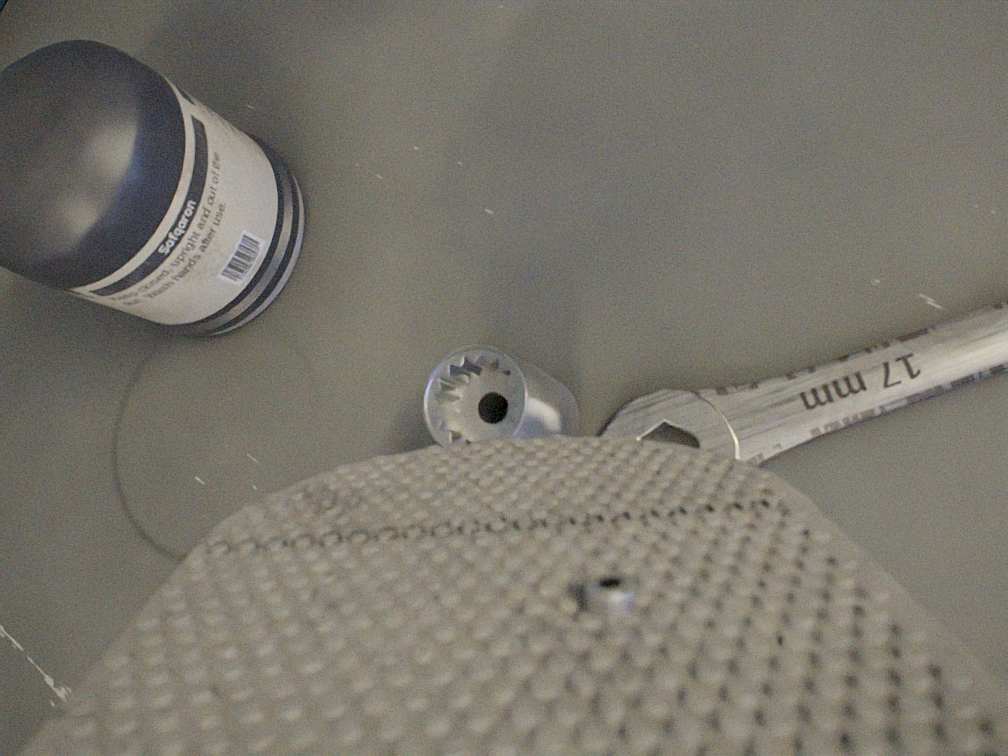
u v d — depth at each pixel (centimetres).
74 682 28.1
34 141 21.0
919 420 20.8
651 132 24.6
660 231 24.0
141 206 21.8
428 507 13.2
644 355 23.5
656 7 25.3
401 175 27.3
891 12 22.8
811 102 23.1
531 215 25.4
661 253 23.8
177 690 8.6
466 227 26.1
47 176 20.8
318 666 8.8
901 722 7.2
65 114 20.9
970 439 20.3
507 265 25.4
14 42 35.3
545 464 14.7
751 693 7.7
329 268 27.6
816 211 22.6
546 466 14.6
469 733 7.5
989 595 19.6
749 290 22.8
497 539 11.8
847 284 21.9
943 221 21.4
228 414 27.9
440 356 25.6
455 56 27.5
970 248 21.1
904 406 20.8
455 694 8.0
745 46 24.1
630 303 23.9
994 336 19.9
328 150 28.5
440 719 7.7
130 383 29.6
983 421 20.3
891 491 20.7
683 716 7.5
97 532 28.9
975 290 20.9
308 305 27.6
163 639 9.7
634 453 15.1
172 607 10.3
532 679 8.2
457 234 26.2
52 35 34.5
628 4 25.6
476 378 21.4
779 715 7.3
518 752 7.2
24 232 21.3
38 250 21.5
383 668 8.7
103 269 22.4
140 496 28.6
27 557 29.8
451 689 8.1
